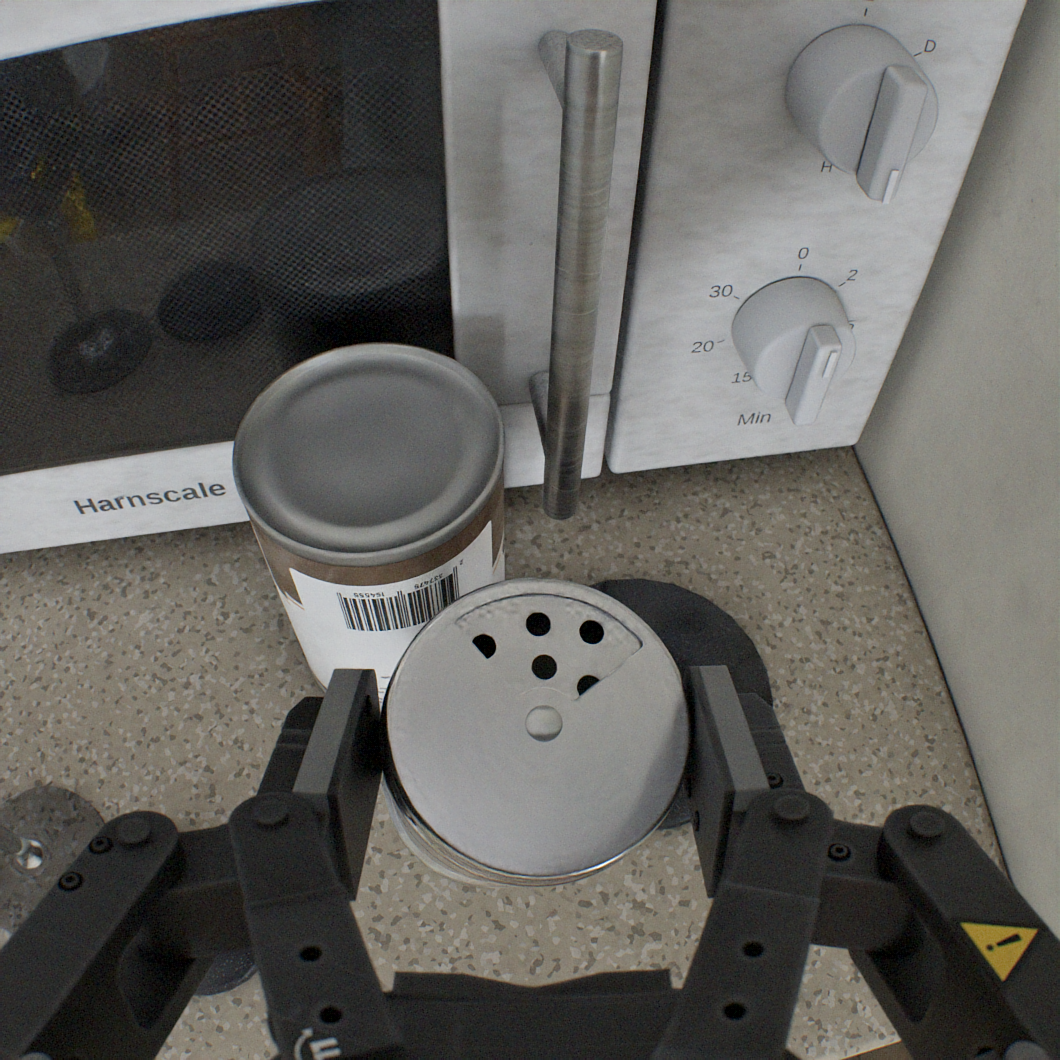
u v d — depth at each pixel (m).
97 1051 0.087
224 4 0.182
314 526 0.232
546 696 0.145
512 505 0.370
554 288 0.225
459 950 0.268
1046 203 0.233
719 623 0.333
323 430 0.251
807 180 0.255
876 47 0.203
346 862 0.127
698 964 0.086
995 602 0.292
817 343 0.271
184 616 0.336
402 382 0.262
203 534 0.358
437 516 0.235
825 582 0.352
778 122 0.236
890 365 0.334
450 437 0.251
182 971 0.109
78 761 0.298
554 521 0.366
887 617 0.343
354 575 0.231
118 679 0.319
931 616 0.340
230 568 0.349
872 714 0.319
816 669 0.330
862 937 0.111
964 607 0.314
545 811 0.138
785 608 0.345
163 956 0.110
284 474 0.242
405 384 0.262
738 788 0.122
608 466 0.383
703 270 0.279
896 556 0.361
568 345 0.236
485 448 0.249
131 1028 0.094
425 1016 0.086
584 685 0.202
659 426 0.340
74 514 0.320
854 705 0.321
